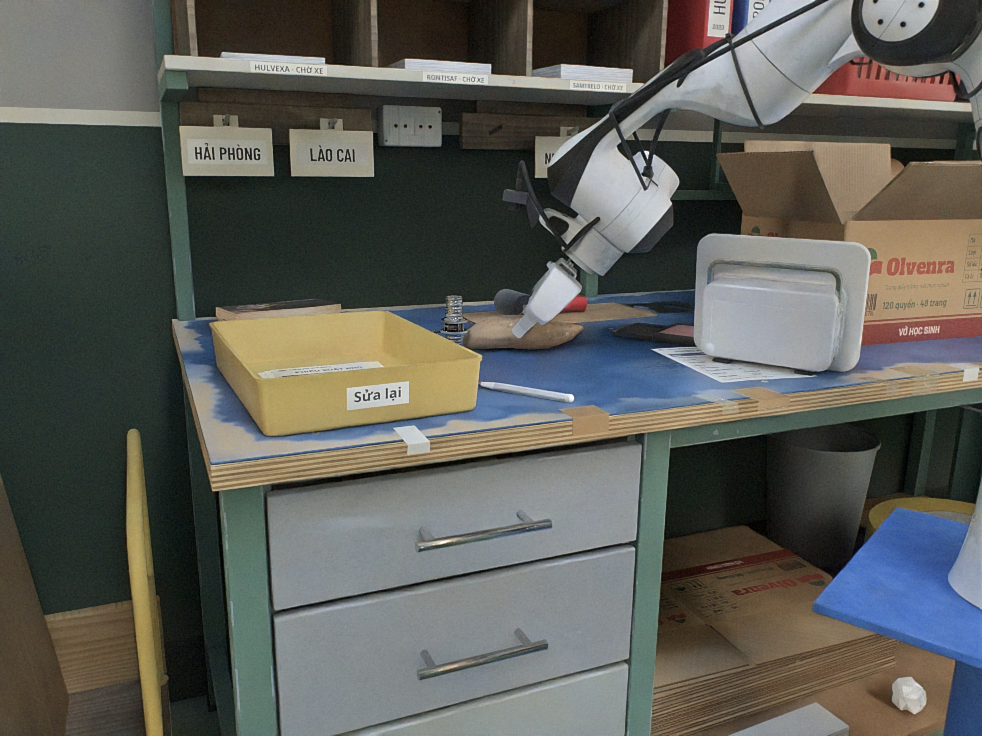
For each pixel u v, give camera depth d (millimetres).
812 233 1319
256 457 781
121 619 1535
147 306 1475
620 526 1013
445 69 1300
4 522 1332
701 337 1186
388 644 919
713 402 991
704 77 948
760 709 1405
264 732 885
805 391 1048
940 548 1001
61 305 1419
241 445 812
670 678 1326
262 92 1407
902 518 1087
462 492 912
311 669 888
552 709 1037
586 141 1037
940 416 2410
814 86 926
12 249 1371
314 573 863
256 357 1138
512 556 959
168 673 1647
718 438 1053
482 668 978
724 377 1100
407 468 1219
